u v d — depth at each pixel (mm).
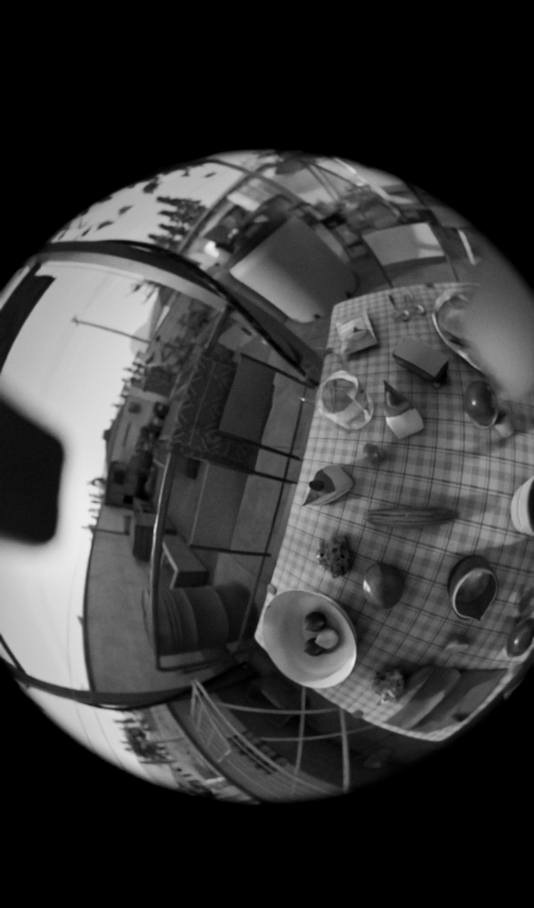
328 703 804
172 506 3701
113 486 4945
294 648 408
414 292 314
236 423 831
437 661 175
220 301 738
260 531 1719
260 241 853
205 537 834
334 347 527
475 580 189
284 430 1733
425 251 261
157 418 5984
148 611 1180
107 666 830
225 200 1520
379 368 410
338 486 402
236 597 1556
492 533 186
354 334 434
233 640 1366
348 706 251
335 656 331
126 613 1675
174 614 1129
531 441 128
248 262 1063
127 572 2492
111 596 1809
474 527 218
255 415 863
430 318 293
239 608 1478
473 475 235
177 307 5645
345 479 416
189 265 515
